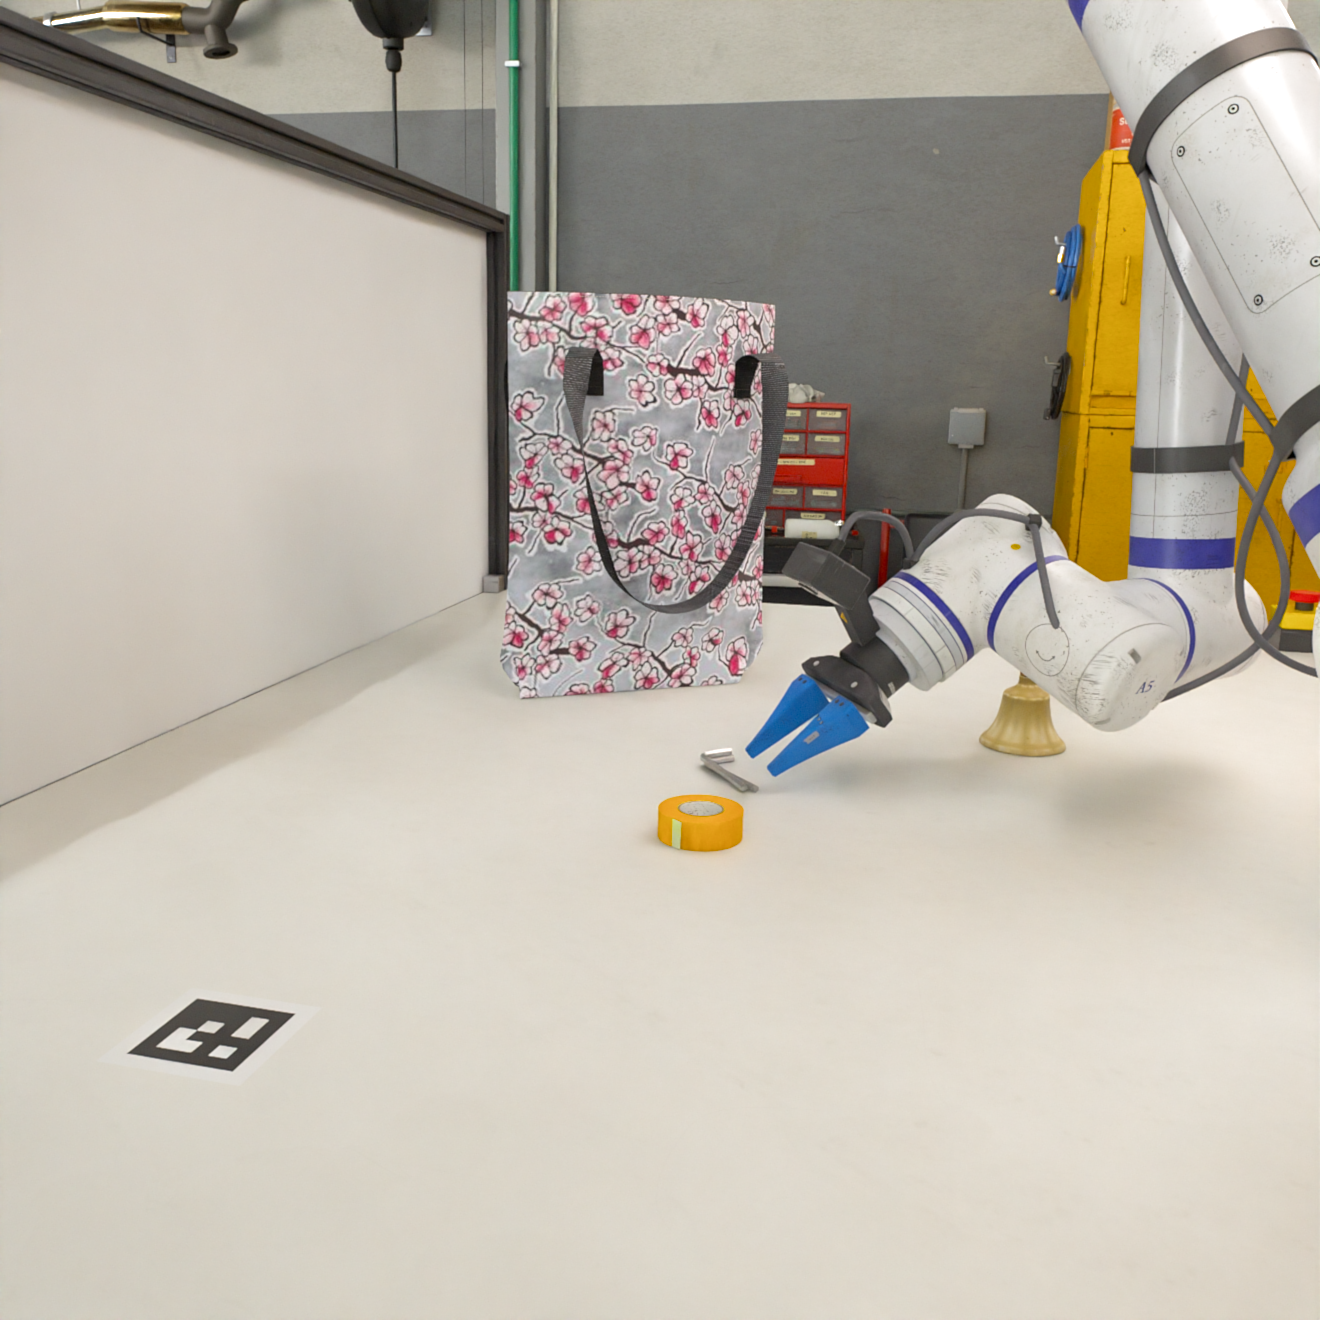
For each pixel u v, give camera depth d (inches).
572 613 53.45
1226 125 32.37
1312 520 31.19
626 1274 19.08
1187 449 40.83
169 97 43.01
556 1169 21.59
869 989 28.31
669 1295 18.66
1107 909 33.00
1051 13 127.86
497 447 79.38
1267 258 31.74
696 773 43.77
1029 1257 19.65
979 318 135.39
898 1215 20.58
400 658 60.72
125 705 44.75
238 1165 21.50
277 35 145.59
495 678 57.07
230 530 50.71
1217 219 32.79
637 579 53.53
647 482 52.74
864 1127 23.01
